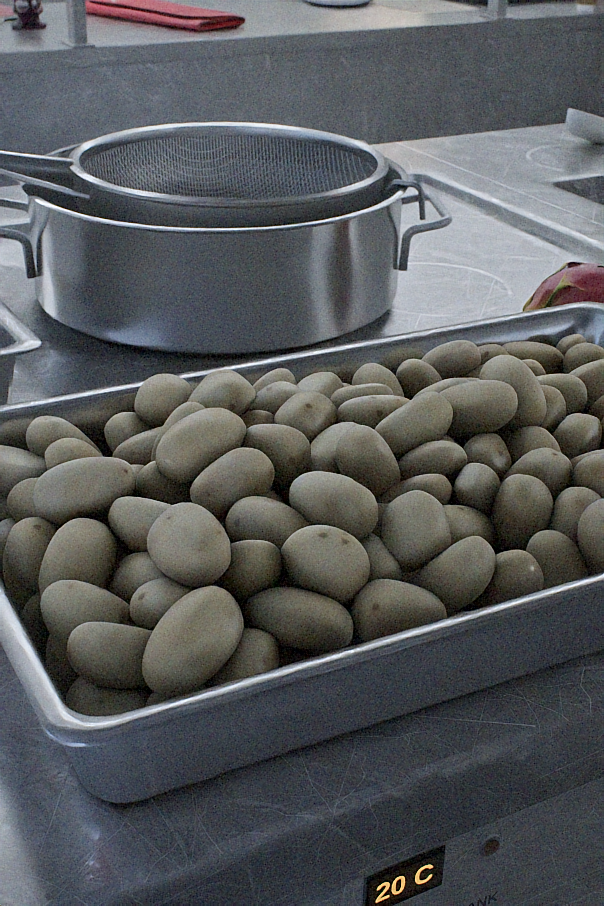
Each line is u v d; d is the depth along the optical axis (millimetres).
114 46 2570
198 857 528
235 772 574
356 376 819
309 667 539
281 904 562
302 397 731
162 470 667
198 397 741
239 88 2747
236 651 568
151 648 542
